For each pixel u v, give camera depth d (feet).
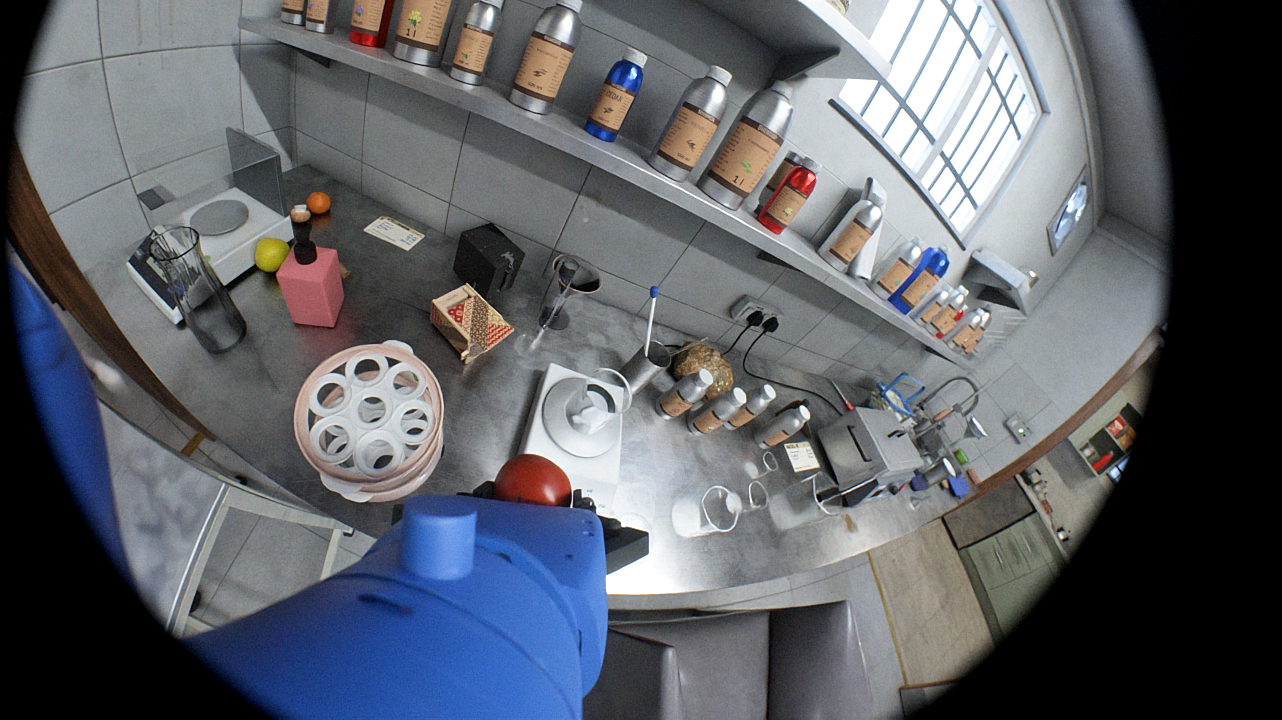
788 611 1.281
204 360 0.716
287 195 1.772
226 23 1.005
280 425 0.774
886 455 1.373
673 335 2.553
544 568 0.186
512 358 1.705
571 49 1.204
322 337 1.198
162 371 0.533
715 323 2.576
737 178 1.341
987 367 2.651
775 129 1.202
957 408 1.712
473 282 1.954
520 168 2.029
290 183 1.881
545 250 2.348
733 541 1.100
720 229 2.102
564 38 1.146
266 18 1.099
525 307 2.115
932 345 1.698
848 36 0.867
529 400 1.515
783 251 1.395
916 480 1.693
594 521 0.356
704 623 1.351
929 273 1.575
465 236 1.866
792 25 1.056
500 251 1.916
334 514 0.646
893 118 1.620
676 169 1.337
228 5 0.952
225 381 0.731
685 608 2.083
